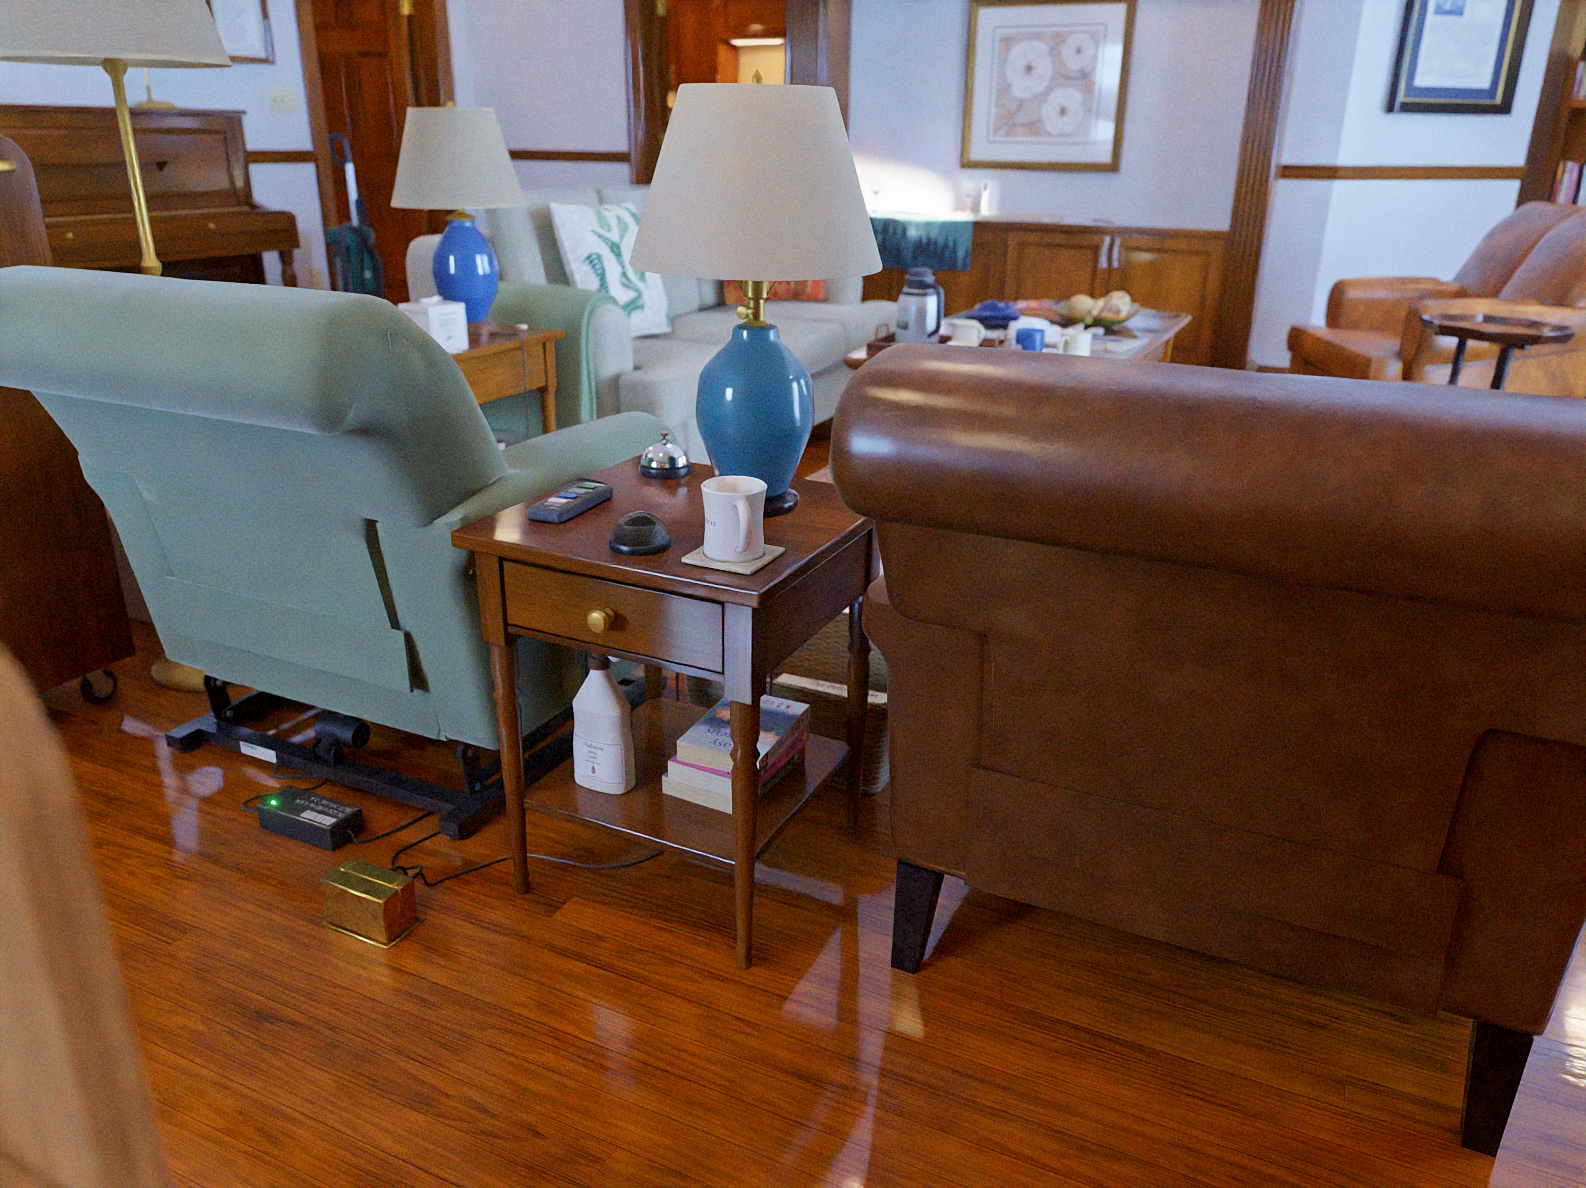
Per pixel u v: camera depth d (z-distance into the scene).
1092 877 1.525
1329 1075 1.516
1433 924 1.312
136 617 2.856
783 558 1.544
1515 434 0.971
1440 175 5.247
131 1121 0.368
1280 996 1.655
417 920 1.782
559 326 3.388
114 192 4.632
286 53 5.671
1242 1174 1.369
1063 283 5.377
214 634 2.099
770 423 1.629
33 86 4.662
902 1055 1.541
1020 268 5.437
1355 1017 1.617
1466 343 3.663
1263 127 4.820
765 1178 1.357
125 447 1.938
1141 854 1.441
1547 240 4.164
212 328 1.559
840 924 1.795
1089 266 5.303
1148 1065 1.529
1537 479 0.948
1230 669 1.273
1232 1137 1.420
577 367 3.391
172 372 1.589
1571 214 4.190
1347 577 1.040
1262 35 4.719
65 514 2.263
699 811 1.768
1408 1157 1.395
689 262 1.485
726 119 1.461
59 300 1.695
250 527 1.926
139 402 1.685
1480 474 0.964
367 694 2.033
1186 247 5.102
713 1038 1.566
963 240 5.483
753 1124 1.431
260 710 2.400
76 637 2.325
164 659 2.612
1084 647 1.342
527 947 1.736
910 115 5.787
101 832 2.007
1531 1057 1.549
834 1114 1.447
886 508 1.214
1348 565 1.026
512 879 1.893
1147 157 5.385
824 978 1.679
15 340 1.715
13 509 2.173
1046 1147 1.403
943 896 1.864
